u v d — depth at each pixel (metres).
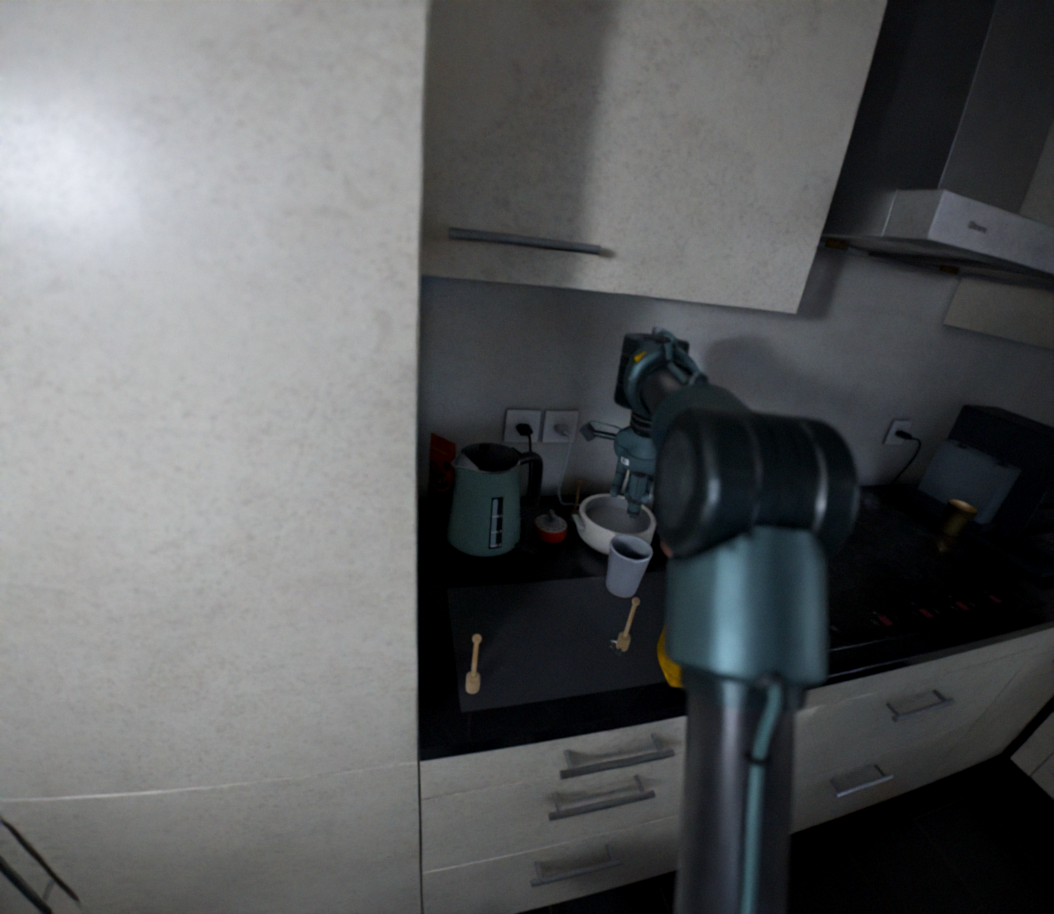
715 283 0.661
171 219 0.291
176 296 0.312
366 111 0.292
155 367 0.329
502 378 1.021
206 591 0.422
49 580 0.380
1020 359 1.403
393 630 0.497
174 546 0.395
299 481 0.396
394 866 0.737
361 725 0.555
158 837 0.571
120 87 0.253
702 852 0.256
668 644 0.295
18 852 0.528
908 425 1.390
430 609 0.790
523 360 1.014
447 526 0.923
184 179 0.283
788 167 0.608
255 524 0.404
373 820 0.658
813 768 0.971
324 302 0.338
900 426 1.384
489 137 0.515
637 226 0.599
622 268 0.620
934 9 0.735
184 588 0.415
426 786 0.646
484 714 0.624
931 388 1.357
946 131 0.742
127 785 0.514
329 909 0.763
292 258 0.320
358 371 0.367
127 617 0.414
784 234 0.651
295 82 0.275
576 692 0.671
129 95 0.256
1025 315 1.055
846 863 1.213
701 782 0.266
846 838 1.276
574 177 0.555
